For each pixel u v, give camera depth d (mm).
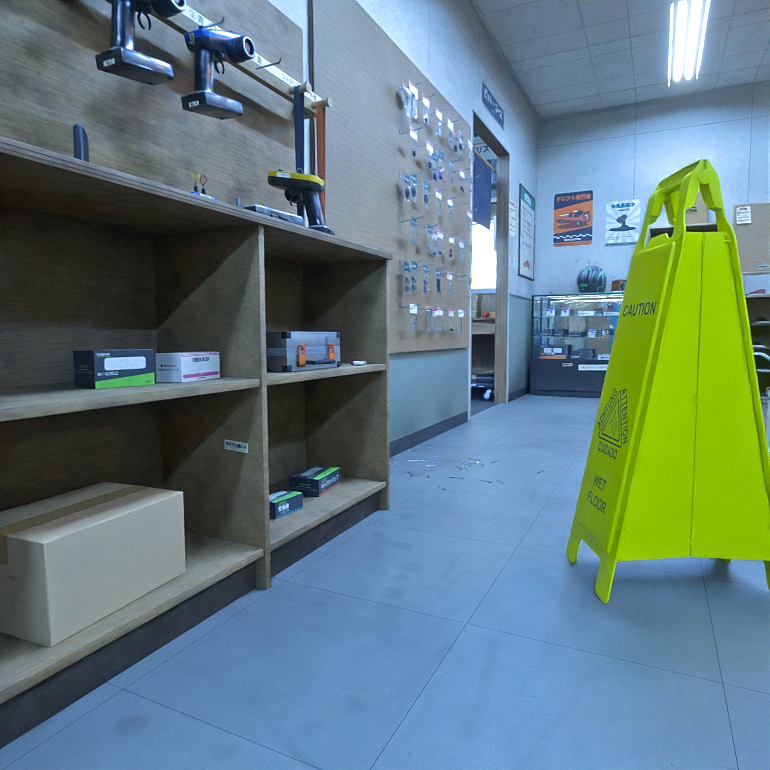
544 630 1097
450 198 2994
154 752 778
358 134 2222
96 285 1216
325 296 1888
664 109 4978
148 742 797
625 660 995
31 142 1080
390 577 1339
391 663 989
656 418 1188
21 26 1055
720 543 1213
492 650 1028
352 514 1690
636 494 1195
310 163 1960
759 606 1188
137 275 1311
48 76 1105
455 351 3440
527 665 981
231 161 1584
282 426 1842
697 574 1348
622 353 1324
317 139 1767
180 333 1332
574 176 5354
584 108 5192
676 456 1201
